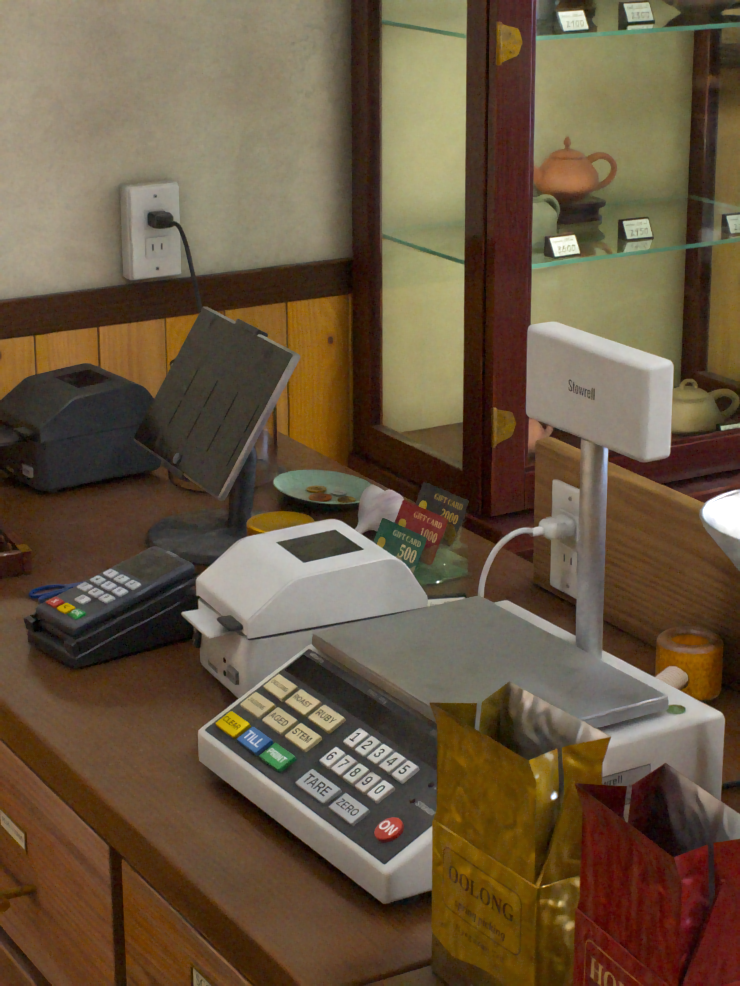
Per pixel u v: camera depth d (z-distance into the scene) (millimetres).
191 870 1809
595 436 1895
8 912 2232
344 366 3156
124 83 2887
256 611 2083
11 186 2846
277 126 3015
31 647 2271
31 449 2735
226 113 2971
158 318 2989
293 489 2755
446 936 1625
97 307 2936
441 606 2052
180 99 2932
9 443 2725
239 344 2522
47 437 2719
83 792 1982
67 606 2240
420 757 1815
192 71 2930
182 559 2292
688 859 1366
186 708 2122
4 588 2435
